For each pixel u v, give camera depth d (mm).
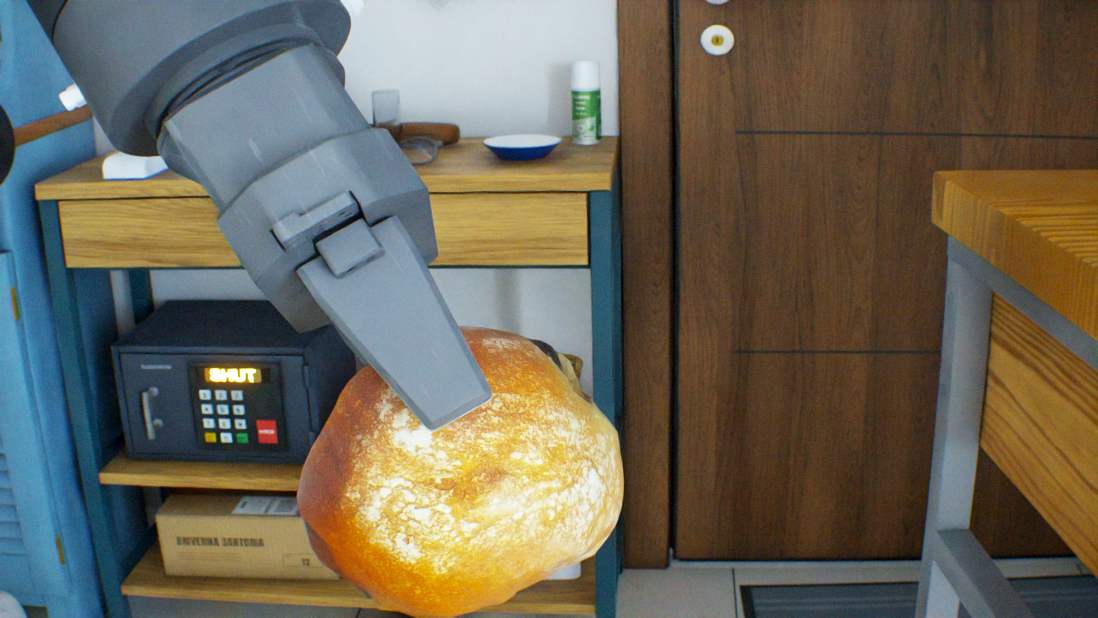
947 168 1984
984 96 1942
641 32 1944
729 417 2151
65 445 1965
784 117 1981
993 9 1897
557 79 1992
